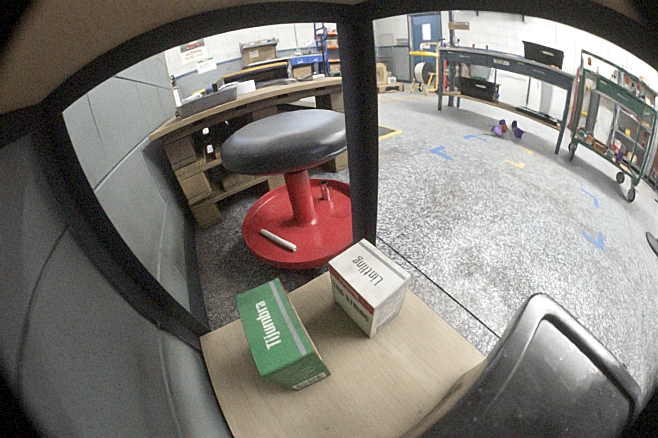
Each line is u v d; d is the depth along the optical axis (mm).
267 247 560
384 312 302
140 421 83
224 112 629
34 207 60
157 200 495
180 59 2982
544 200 711
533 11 62
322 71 4952
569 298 341
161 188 563
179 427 129
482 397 90
